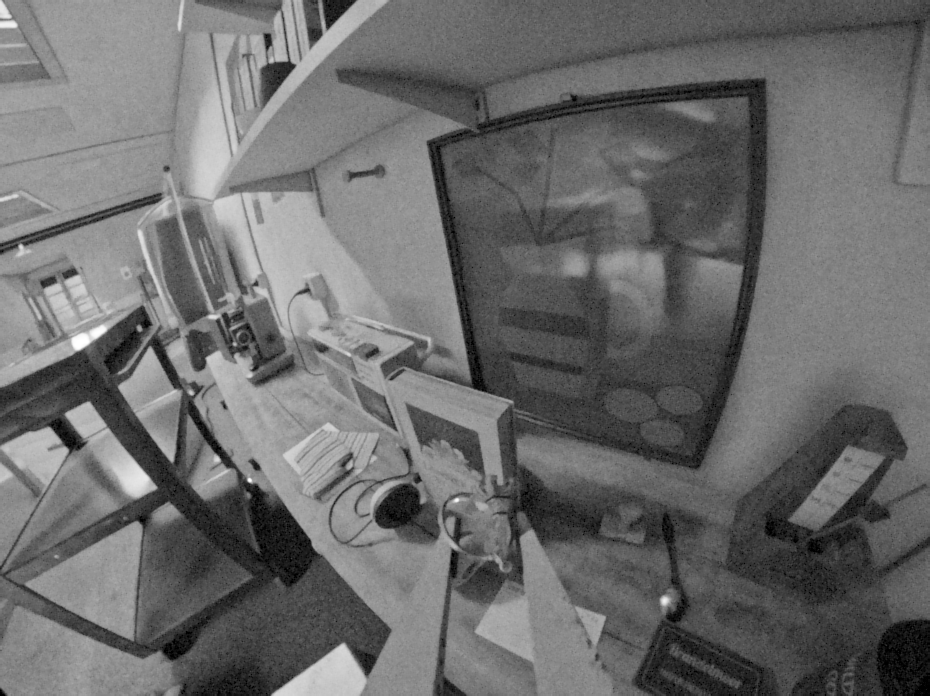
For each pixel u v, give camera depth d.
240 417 0.672
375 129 0.417
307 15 0.251
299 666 0.568
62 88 0.766
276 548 0.971
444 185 0.413
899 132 0.095
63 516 0.386
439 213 0.454
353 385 0.586
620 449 0.403
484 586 0.290
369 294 0.676
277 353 0.877
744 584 0.201
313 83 0.200
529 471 0.444
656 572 0.254
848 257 0.154
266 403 0.721
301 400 0.716
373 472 0.486
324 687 0.179
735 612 0.181
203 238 1.171
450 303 0.525
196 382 2.321
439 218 0.458
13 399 0.267
